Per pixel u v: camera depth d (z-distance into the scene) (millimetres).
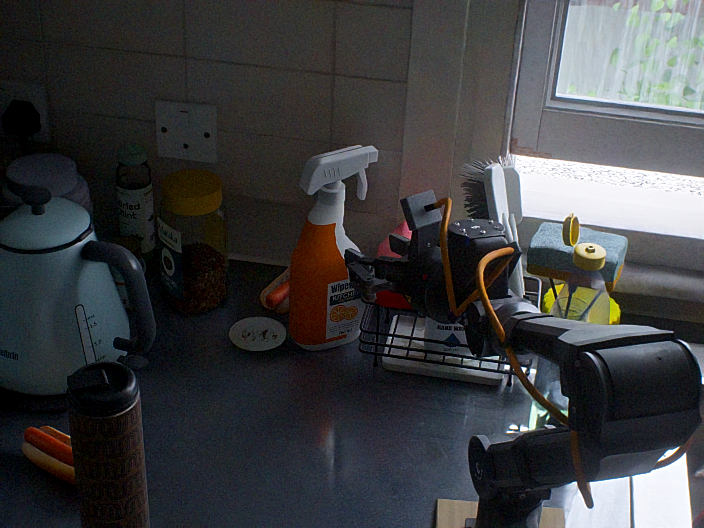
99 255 1310
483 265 1085
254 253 1668
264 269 1653
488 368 1440
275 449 1333
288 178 1592
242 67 1516
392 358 1483
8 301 1317
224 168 1602
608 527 1249
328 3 1447
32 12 1529
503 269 1148
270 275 1640
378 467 1314
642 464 899
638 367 846
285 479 1291
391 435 1362
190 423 1365
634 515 1260
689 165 1520
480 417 1396
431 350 1442
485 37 1438
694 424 868
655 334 886
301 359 1479
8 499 1246
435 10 1414
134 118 1587
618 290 1550
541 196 1621
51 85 1582
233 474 1295
